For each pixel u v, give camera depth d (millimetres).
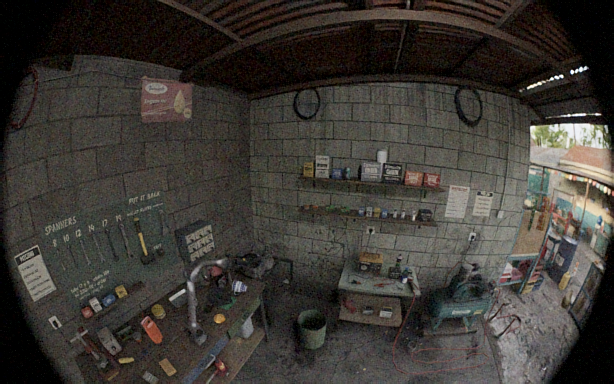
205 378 869
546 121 765
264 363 1294
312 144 1857
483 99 1151
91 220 571
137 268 867
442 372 916
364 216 1666
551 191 3603
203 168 1477
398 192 1678
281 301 2204
